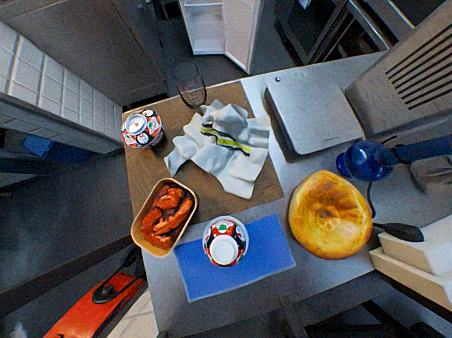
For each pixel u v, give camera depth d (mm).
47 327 957
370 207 263
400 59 189
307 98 282
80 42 683
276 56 1484
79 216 1148
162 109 338
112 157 1261
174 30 1610
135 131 241
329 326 736
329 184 252
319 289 249
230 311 245
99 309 553
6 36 517
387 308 951
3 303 87
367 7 727
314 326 739
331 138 262
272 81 292
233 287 251
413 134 314
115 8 608
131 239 233
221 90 346
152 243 223
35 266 1058
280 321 293
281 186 294
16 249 1089
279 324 292
